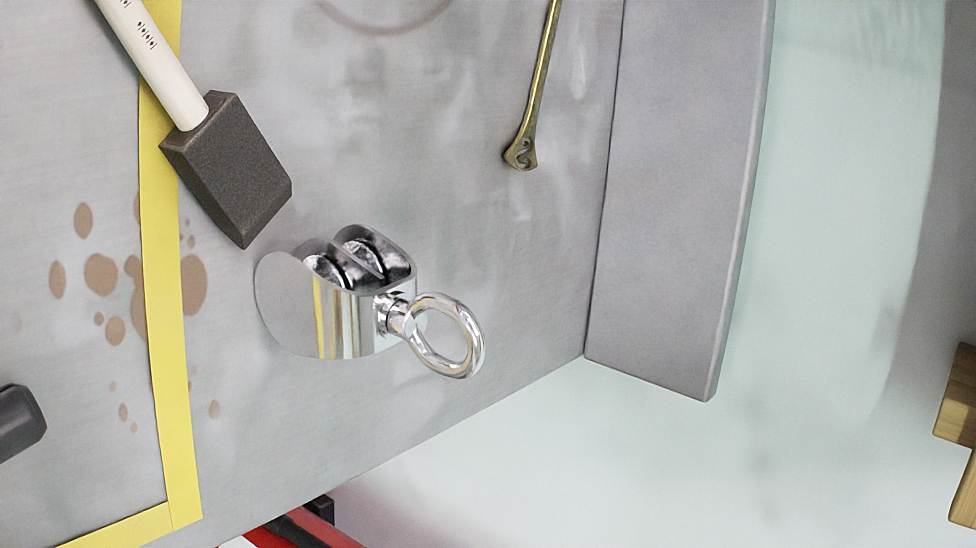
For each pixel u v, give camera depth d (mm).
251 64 252
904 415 406
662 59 416
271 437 306
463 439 631
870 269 405
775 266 443
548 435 576
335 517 768
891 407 411
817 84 402
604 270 470
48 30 190
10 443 194
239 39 245
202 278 260
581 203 444
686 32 403
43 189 205
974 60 335
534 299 432
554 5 369
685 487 512
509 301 413
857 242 407
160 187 237
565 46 391
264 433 302
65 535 236
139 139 226
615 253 463
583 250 459
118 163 223
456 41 328
